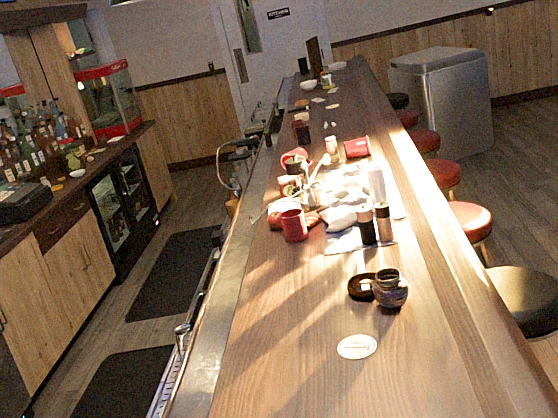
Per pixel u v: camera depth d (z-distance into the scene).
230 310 1.713
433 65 5.143
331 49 6.721
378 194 2.064
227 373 1.384
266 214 2.298
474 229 2.493
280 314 1.575
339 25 6.619
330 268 1.755
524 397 1.072
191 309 2.359
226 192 6.148
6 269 3.211
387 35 6.605
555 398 1.072
